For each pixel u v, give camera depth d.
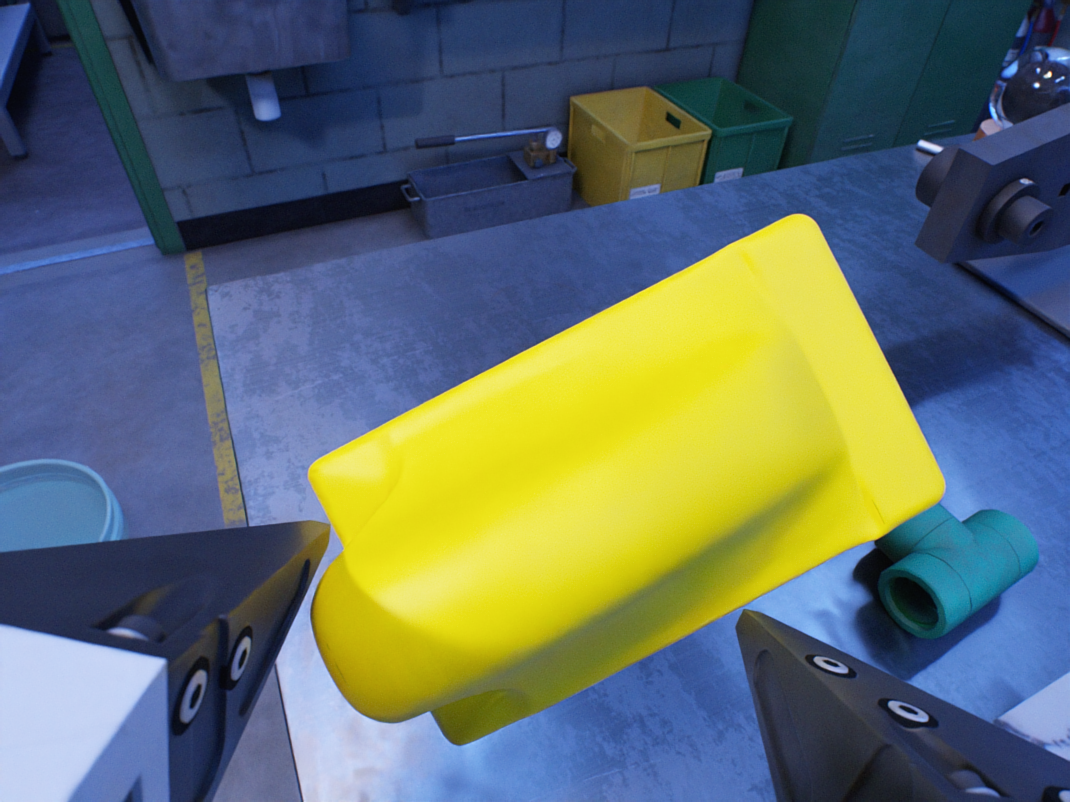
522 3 1.939
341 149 2.010
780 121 2.098
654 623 0.134
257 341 0.418
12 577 0.075
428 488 0.123
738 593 0.138
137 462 1.442
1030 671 0.282
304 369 0.401
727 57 2.349
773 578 0.139
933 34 2.064
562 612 0.103
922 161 0.633
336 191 2.092
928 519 0.296
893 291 0.478
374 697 0.104
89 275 1.918
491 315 0.443
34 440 1.476
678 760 0.255
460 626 0.100
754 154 2.160
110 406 1.556
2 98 2.317
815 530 0.137
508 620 0.101
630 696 0.271
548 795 0.245
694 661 0.282
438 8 1.855
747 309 0.137
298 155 1.969
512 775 0.249
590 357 0.135
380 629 0.101
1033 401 0.402
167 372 1.643
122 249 2.011
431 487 0.123
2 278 1.899
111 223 2.119
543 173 2.106
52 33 3.303
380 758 0.252
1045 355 0.433
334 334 0.425
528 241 0.508
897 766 0.082
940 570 0.277
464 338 0.426
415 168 2.151
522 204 2.136
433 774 0.249
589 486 0.107
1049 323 0.456
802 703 0.105
